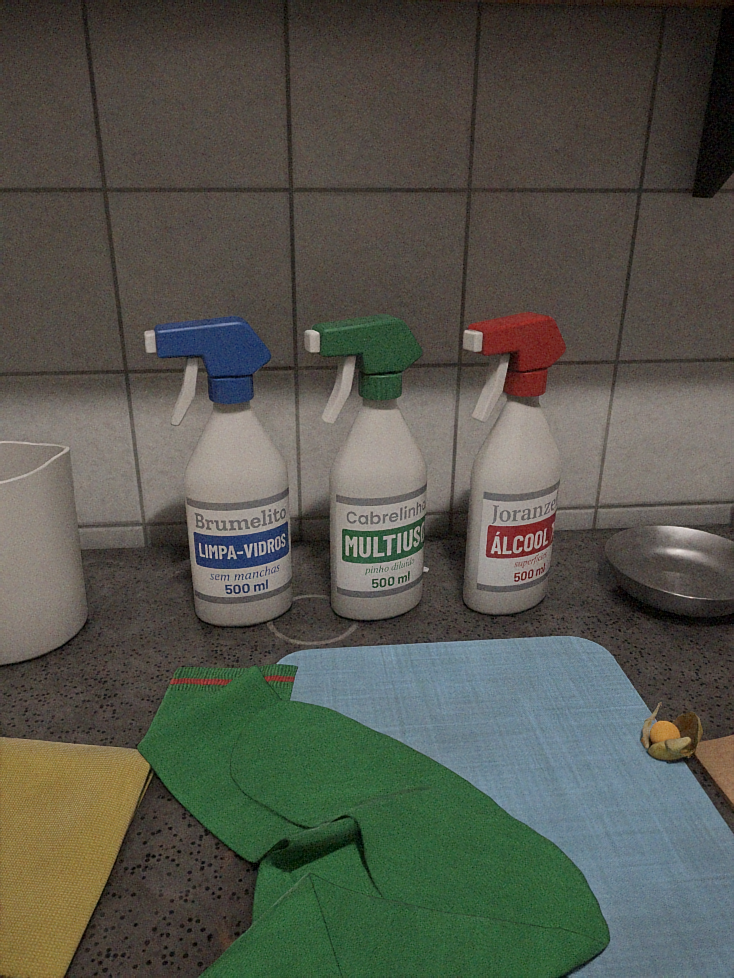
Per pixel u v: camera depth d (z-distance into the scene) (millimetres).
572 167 649
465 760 472
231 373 546
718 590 657
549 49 612
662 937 364
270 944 347
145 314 663
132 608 638
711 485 783
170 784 453
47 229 628
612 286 692
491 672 553
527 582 621
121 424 699
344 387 554
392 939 357
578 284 689
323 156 627
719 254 690
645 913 376
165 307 662
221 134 613
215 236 643
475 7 596
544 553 623
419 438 732
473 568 619
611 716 510
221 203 633
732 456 773
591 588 671
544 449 588
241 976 337
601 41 613
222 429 560
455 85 616
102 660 572
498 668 558
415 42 601
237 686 494
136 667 564
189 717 480
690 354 725
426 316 687
